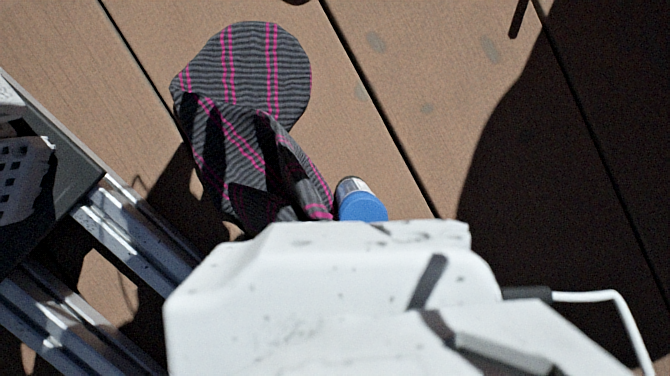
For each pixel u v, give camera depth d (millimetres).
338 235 75
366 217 174
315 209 152
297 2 247
